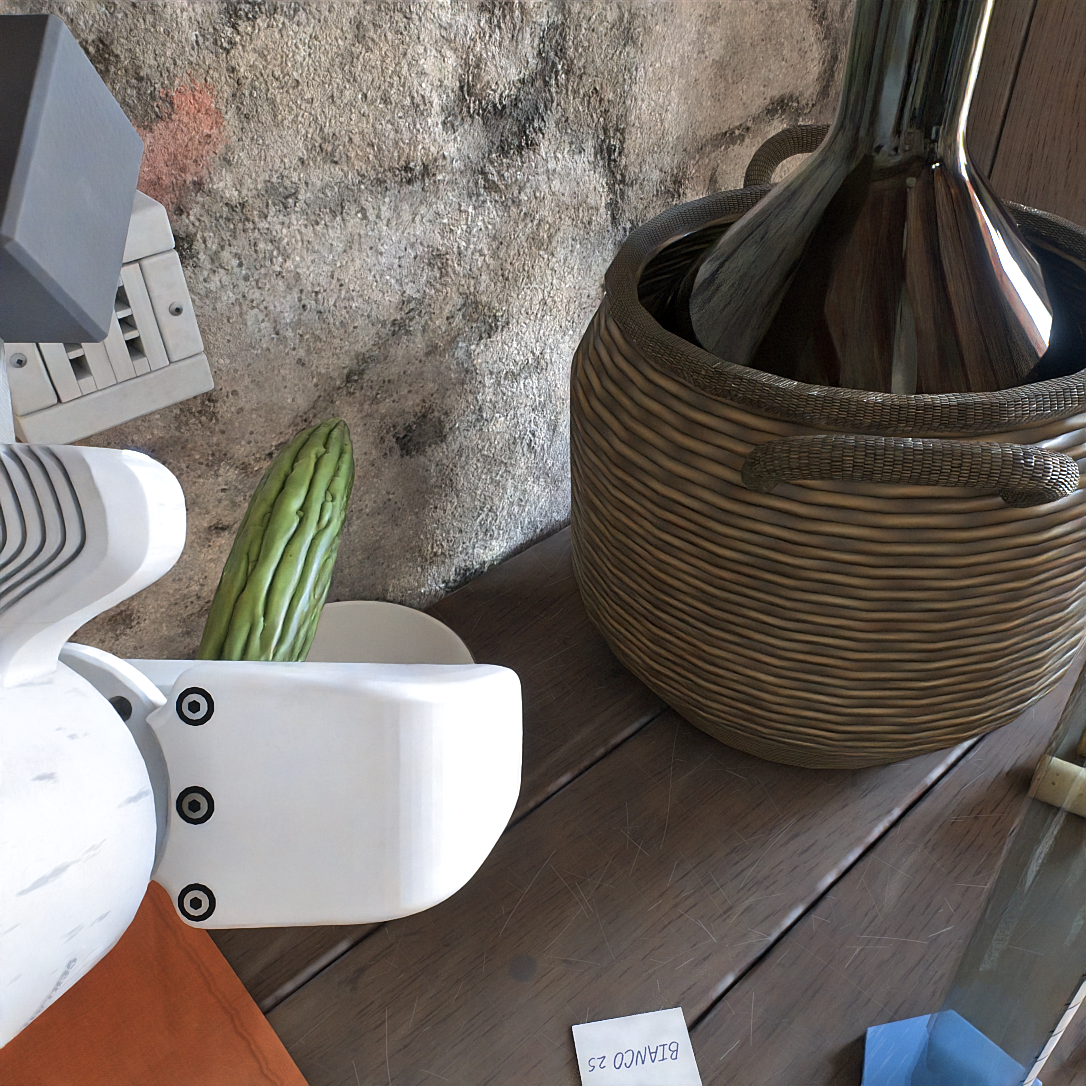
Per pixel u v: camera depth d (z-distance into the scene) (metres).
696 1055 0.441
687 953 0.477
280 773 0.211
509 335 0.625
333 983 0.470
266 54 0.449
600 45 0.572
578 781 0.555
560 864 0.515
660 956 0.476
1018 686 0.476
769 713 0.480
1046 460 0.337
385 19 0.476
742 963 0.473
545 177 0.584
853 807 0.538
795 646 0.449
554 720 0.590
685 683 0.499
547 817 0.538
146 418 0.489
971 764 0.558
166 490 0.185
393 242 0.539
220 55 0.436
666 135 0.640
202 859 0.214
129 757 0.194
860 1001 0.458
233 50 0.440
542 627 0.651
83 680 0.197
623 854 0.519
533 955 0.478
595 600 0.540
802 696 0.467
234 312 0.485
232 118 0.453
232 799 0.212
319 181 0.497
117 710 0.227
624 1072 0.435
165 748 0.213
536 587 0.682
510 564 0.702
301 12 0.448
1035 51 0.818
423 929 0.490
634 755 0.568
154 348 0.415
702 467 0.428
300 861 0.212
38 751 0.172
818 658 0.450
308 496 0.371
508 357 0.634
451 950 0.481
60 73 0.173
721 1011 0.455
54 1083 0.439
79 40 0.398
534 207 0.588
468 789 0.223
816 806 0.539
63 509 0.173
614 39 0.576
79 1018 0.460
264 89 0.457
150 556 0.180
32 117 0.166
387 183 0.519
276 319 0.504
